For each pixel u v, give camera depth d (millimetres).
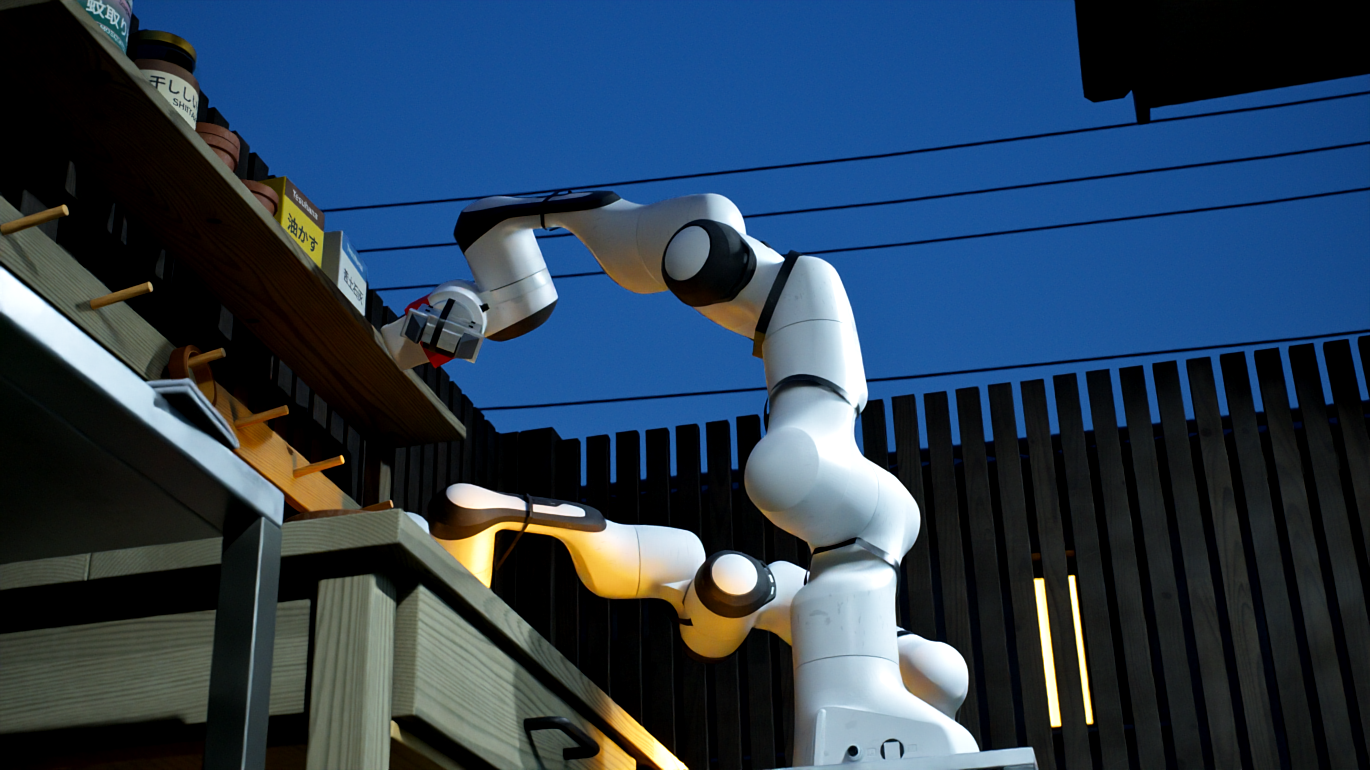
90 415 1130
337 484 2761
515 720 1657
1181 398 3323
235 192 2112
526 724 1677
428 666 1464
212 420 1217
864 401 1978
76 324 1974
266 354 2574
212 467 1227
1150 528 3234
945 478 3369
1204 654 3119
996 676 3191
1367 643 3060
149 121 1974
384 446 2767
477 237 2334
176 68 2072
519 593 3457
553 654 1758
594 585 2638
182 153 2034
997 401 3409
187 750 1455
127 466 1207
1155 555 3211
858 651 1811
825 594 1841
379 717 1398
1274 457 3234
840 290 2031
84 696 1455
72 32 1827
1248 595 3141
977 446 3381
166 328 2299
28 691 1470
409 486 3049
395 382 2589
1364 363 3265
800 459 1834
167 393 1175
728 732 3266
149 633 1465
